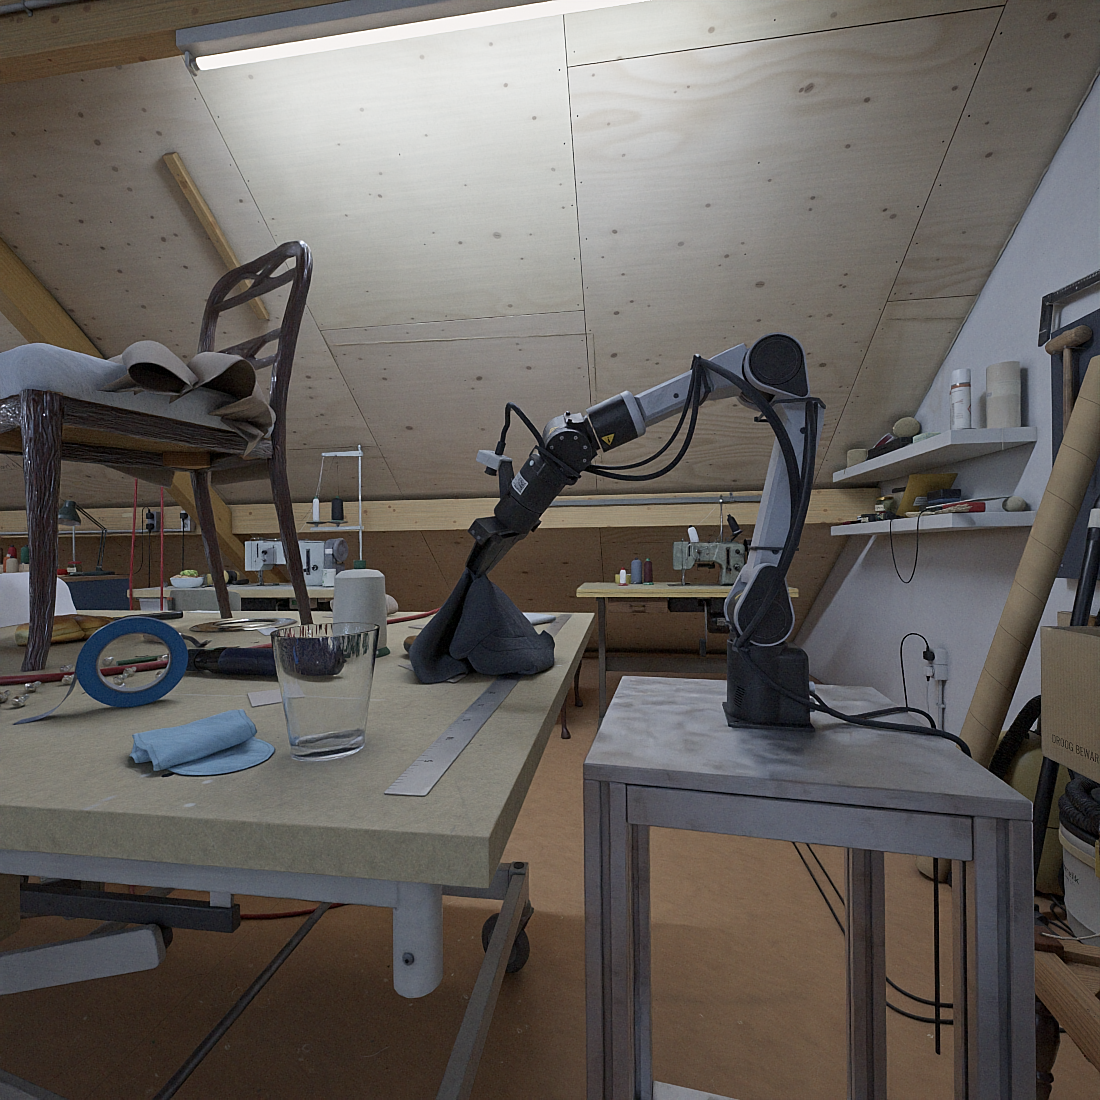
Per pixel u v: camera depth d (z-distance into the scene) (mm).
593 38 1587
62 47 1531
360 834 316
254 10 1442
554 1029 1081
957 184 1813
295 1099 948
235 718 452
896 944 1301
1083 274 1628
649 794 488
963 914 448
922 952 1274
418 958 352
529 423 624
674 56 1606
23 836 349
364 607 823
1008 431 1829
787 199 1886
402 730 489
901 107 1662
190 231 2131
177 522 3543
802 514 485
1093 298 1594
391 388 2682
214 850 329
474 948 1304
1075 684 1103
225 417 1011
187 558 4146
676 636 4575
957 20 1501
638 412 629
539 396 2653
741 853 1697
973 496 2152
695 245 2031
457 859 307
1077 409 1445
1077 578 1604
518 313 2308
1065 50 1534
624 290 2192
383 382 2656
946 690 2349
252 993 852
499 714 534
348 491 3351
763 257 2048
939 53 1558
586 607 4293
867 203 1877
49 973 682
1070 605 1689
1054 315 1739
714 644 4642
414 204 1990
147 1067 1011
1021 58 1554
